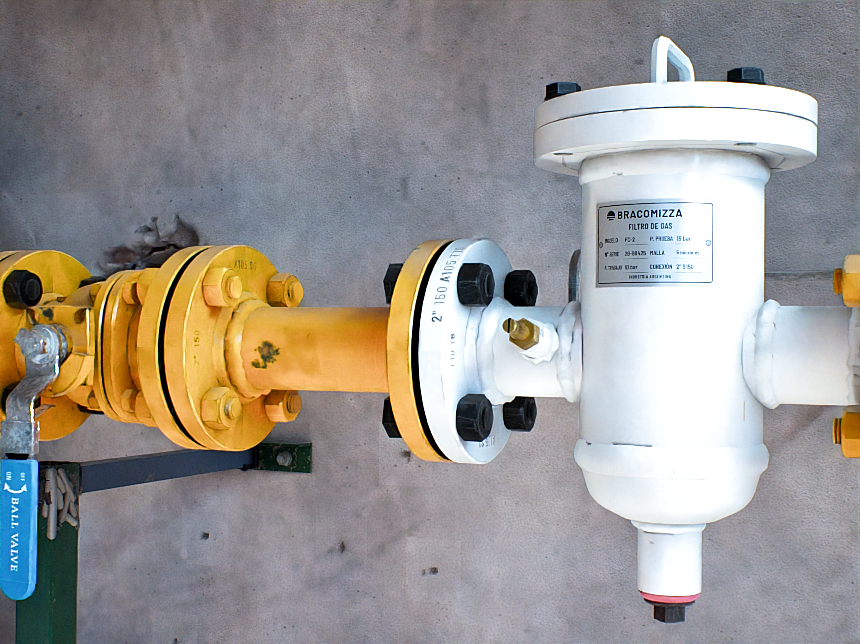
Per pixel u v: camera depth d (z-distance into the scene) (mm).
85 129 1535
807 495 1177
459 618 1319
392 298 795
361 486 1370
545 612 1280
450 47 1338
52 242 1553
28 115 1572
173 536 1469
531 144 1298
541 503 1285
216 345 882
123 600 1496
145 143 1498
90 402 917
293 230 1412
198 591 1453
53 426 994
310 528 1394
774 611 1187
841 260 1170
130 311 916
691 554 771
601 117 724
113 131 1518
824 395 734
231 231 1446
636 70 1254
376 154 1371
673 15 1240
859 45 1167
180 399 861
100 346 903
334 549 1382
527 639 1288
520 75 1304
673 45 773
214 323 884
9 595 864
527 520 1290
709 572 1213
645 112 711
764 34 1203
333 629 1380
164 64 1489
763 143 717
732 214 742
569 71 1282
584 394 780
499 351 806
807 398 741
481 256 830
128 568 1494
